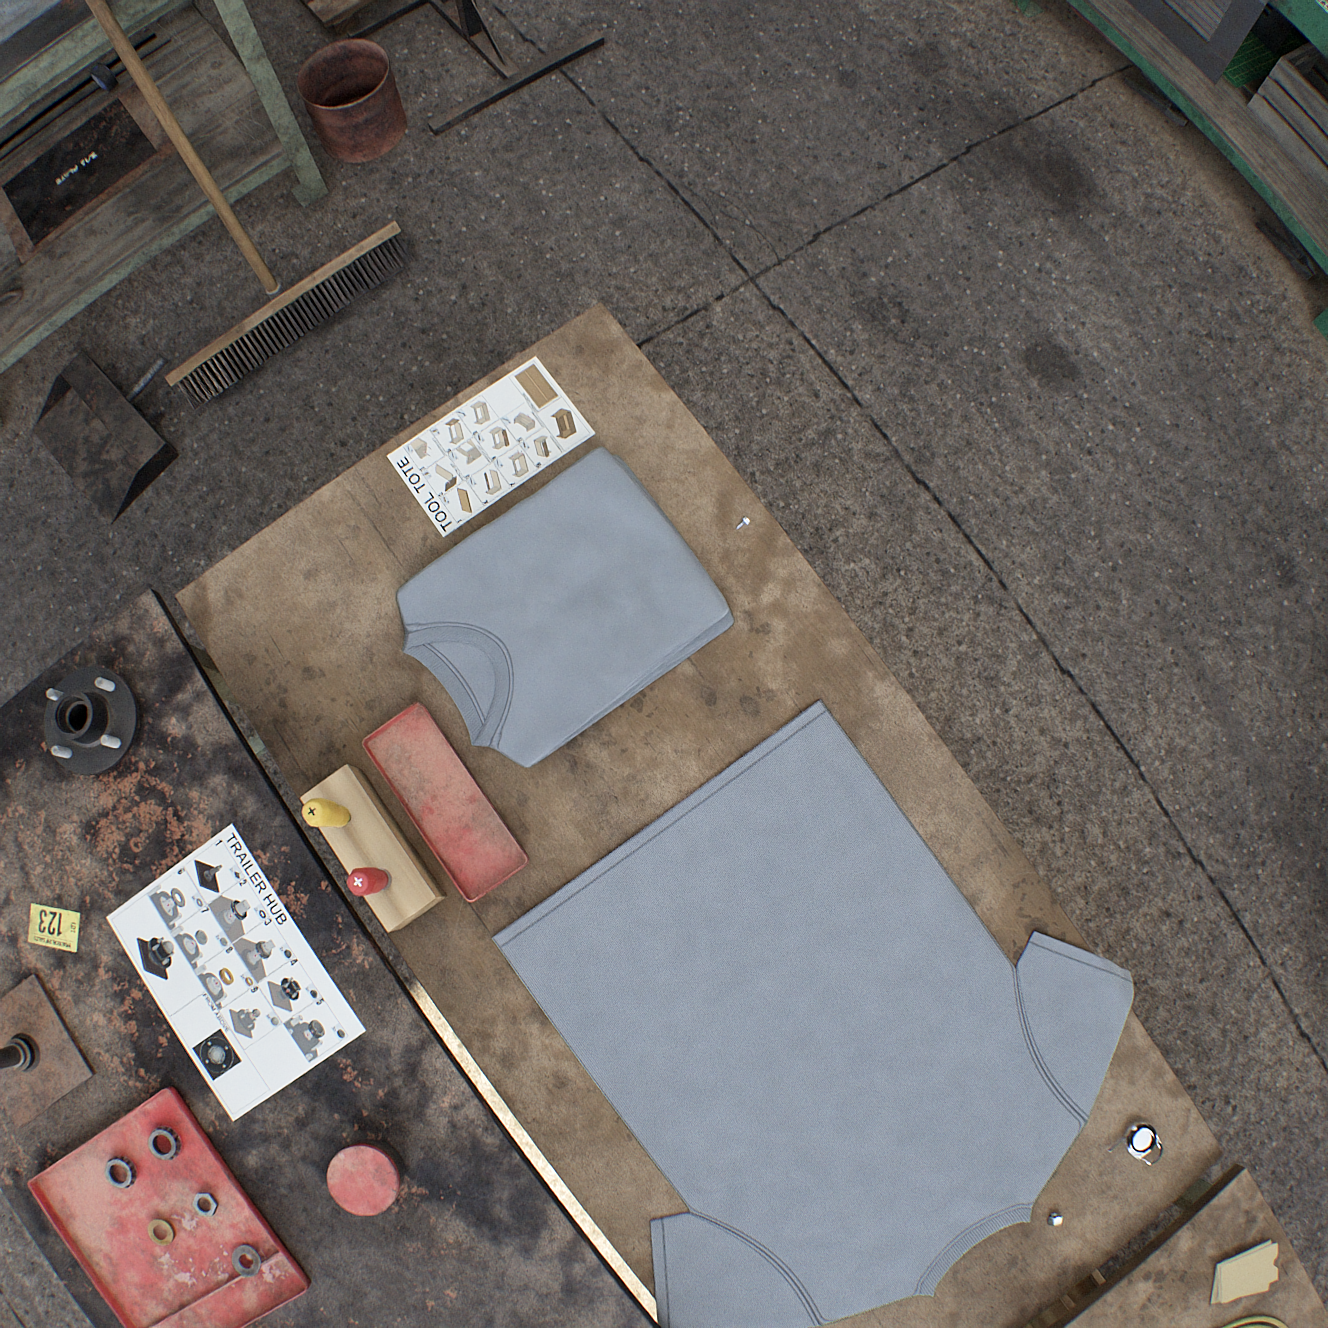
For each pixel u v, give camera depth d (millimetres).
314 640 1341
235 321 2293
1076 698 2127
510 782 1308
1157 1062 1237
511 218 2329
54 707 1202
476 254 2313
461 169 2356
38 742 1270
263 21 2463
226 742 1269
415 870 1221
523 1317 1146
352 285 2303
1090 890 2058
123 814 1254
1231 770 2097
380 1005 1214
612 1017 1254
